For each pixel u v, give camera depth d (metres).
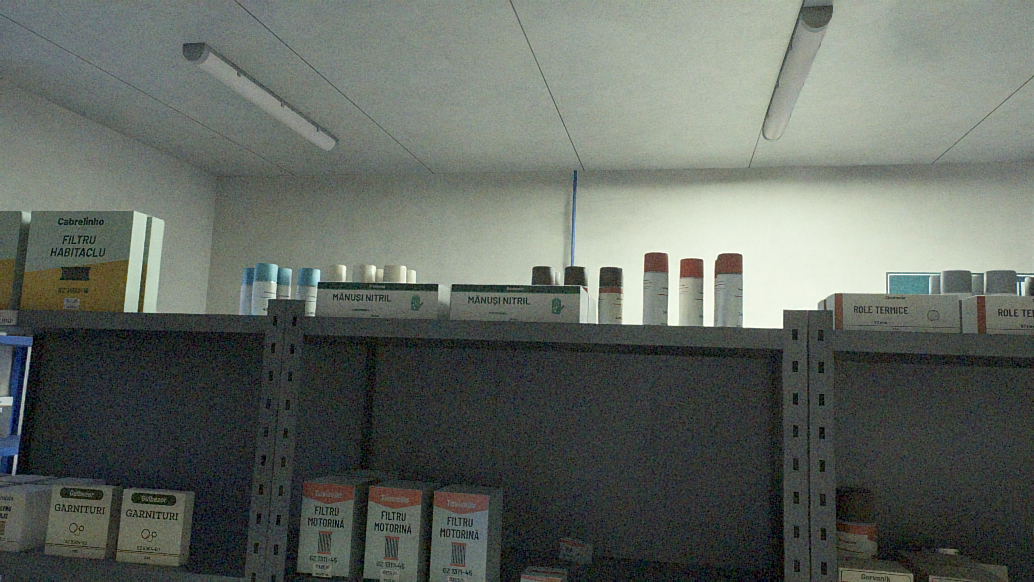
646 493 1.611
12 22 3.065
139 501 1.434
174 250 4.928
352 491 1.355
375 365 1.779
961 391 1.513
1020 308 1.173
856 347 1.180
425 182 5.034
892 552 1.502
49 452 1.921
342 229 5.116
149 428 1.873
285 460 1.349
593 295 4.707
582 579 1.416
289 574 1.373
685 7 2.691
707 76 3.277
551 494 1.652
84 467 1.896
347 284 1.400
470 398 1.716
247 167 5.076
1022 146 4.048
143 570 1.381
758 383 1.592
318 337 1.462
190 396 1.861
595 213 4.770
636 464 1.623
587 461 1.645
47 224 1.555
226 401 1.840
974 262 4.288
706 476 1.590
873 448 1.532
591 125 3.955
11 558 1.439
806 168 4.539
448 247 4.944
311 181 5.209
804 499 1.166
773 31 2.847
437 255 4.953
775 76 3.252
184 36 3.107
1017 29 2.780
